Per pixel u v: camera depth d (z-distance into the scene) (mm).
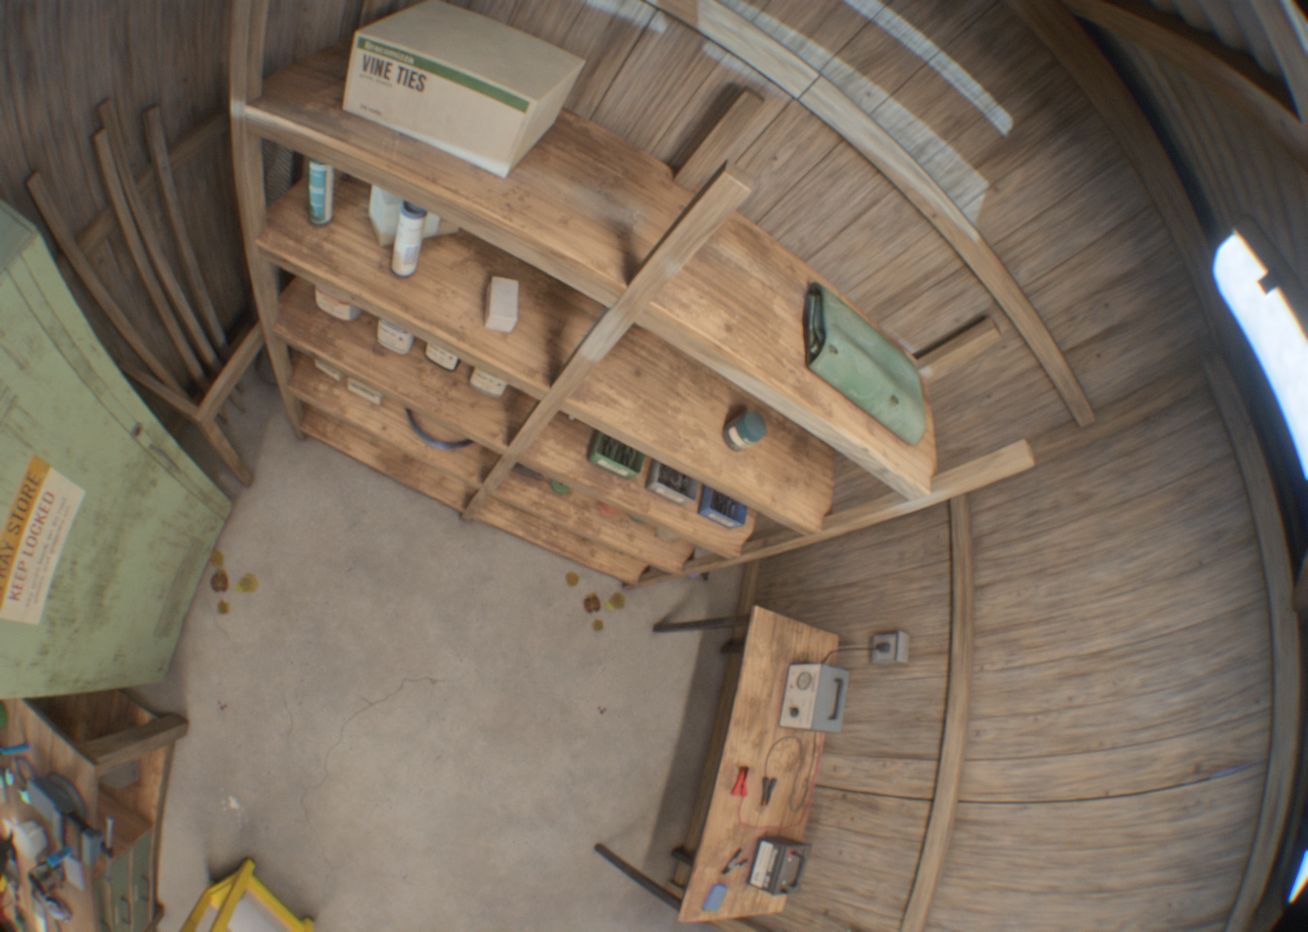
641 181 886
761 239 1020
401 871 1318
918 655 1513
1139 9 175
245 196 688
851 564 2046
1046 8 387
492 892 1442
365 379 1207
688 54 761
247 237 793
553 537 2059
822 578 2168
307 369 1431
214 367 1350
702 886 1187
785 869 1180
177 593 1142
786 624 1738
